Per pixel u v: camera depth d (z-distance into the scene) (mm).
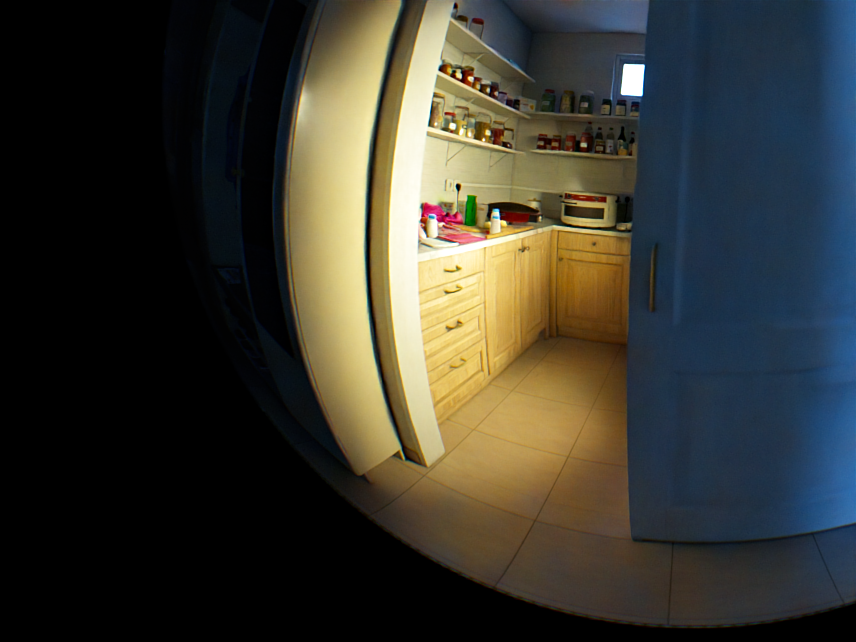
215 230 542
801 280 815
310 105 654
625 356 2181
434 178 1932
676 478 677
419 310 1029
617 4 2778
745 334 783
